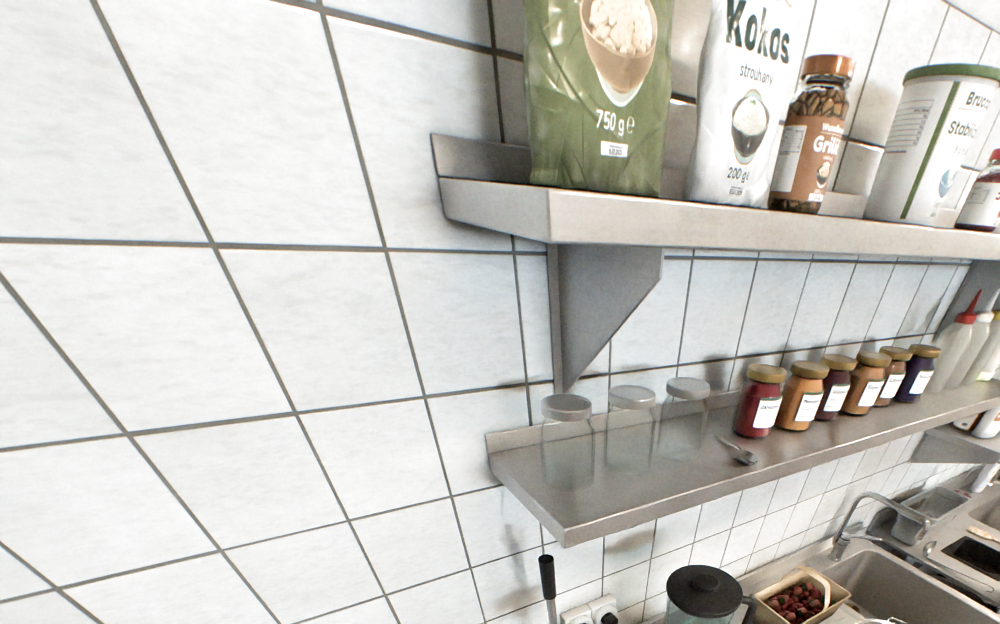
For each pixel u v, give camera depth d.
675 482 0.628
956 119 0.565
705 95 0.425
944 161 0.595
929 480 1.938
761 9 0.397
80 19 0.292
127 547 0.482
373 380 0.514
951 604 1.558
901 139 0.600
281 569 0.590
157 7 0.304
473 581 0.799
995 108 0.798
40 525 0.432
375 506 0.609
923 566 2.846
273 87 0.351
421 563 0.710
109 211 0.344
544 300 0.566
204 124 0.344
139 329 0.390
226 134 0.352
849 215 0.753
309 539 0.587
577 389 0.673
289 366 0.464
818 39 0.557
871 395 0.863
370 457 0.566
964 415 1.032
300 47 0.346
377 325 0.484
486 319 0.542
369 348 0.493
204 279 0.393
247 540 0.545
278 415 0.486
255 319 0.427
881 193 0.642
